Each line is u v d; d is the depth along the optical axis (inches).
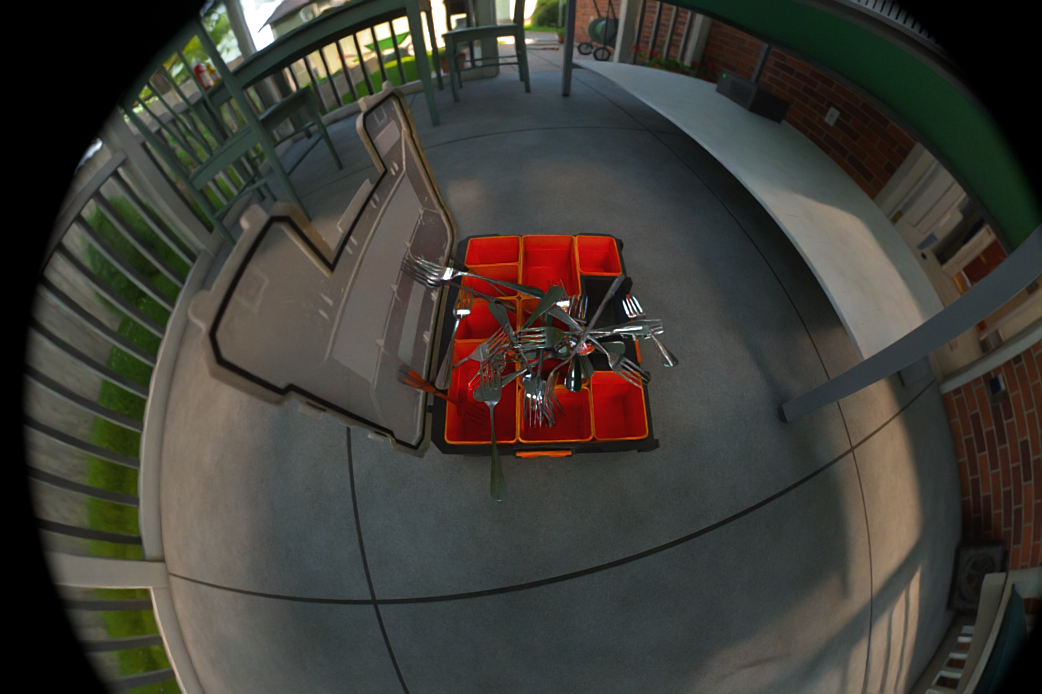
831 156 30.15
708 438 20.02
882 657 11.66
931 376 24.02
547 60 60.35
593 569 17.30
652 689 14.28
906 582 14.60
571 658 15.25
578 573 17.20
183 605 11.24
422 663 14.57
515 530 17.92
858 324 13.29
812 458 19.62
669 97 25.05
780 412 20.41
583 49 65.59
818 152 27.51
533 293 16.25
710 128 21.48
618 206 27.47
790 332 23.43
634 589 16.83
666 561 17.40
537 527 18.02
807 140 29.52
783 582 16.52
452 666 14.68
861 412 21.14
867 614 14.32
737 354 22.27
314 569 16.02
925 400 22.35
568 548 17.66
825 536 17.48
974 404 15.01
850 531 17.44
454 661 14.83
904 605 13.56
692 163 32.69
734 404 20.89
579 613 16.31
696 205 28.65
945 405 22.21
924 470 18.98
